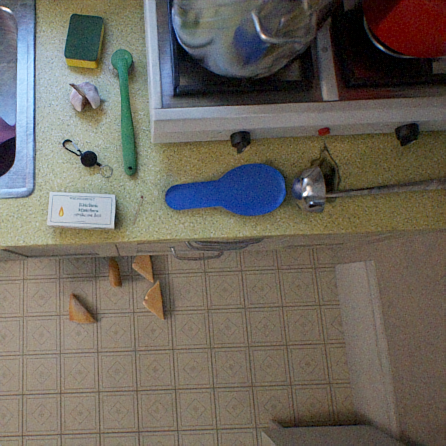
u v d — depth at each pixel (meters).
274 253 1.602
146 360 1.537
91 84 0.730
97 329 1.563
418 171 0.720
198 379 1.520
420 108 0.638
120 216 0.717
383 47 0.663
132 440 1.486
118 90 0.763
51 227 0.716
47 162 0.739
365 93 0.652
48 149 0.744
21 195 0.725
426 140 0.731
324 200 0.636
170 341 1.548
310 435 1.312
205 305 1.570
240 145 0.667
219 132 0.670
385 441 1.239
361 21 0.676
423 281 1.132
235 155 0.733
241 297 1.573
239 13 0.484
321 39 0.663
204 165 0.731
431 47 0.586
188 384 1.518
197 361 1.532
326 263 1.590
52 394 1.522
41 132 0.750
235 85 0.643
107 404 1.511
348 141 0.734
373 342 1.349
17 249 1.187
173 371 1.528
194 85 0.644
